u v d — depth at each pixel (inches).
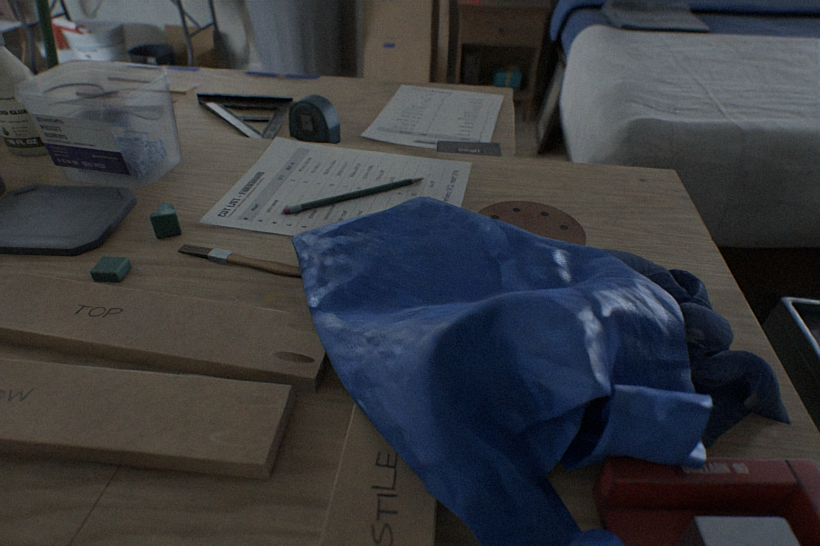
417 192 24.91
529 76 116.78
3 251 20.55
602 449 11.59
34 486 13.23
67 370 15.19
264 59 114.76
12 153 27.05
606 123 52.79
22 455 13.89
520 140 109.10
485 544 11.47
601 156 51.54
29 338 16.62
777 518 11.35
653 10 86.40
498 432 13.40
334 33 113.56
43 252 20.52
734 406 15.32
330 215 23.17
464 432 12.69
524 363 13.31
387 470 12.88
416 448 12.39
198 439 13.48
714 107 53.81
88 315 16.98
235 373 15.69
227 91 41.44
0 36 24.32
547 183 25.85
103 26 117.59
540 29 103.55
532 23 103.08
